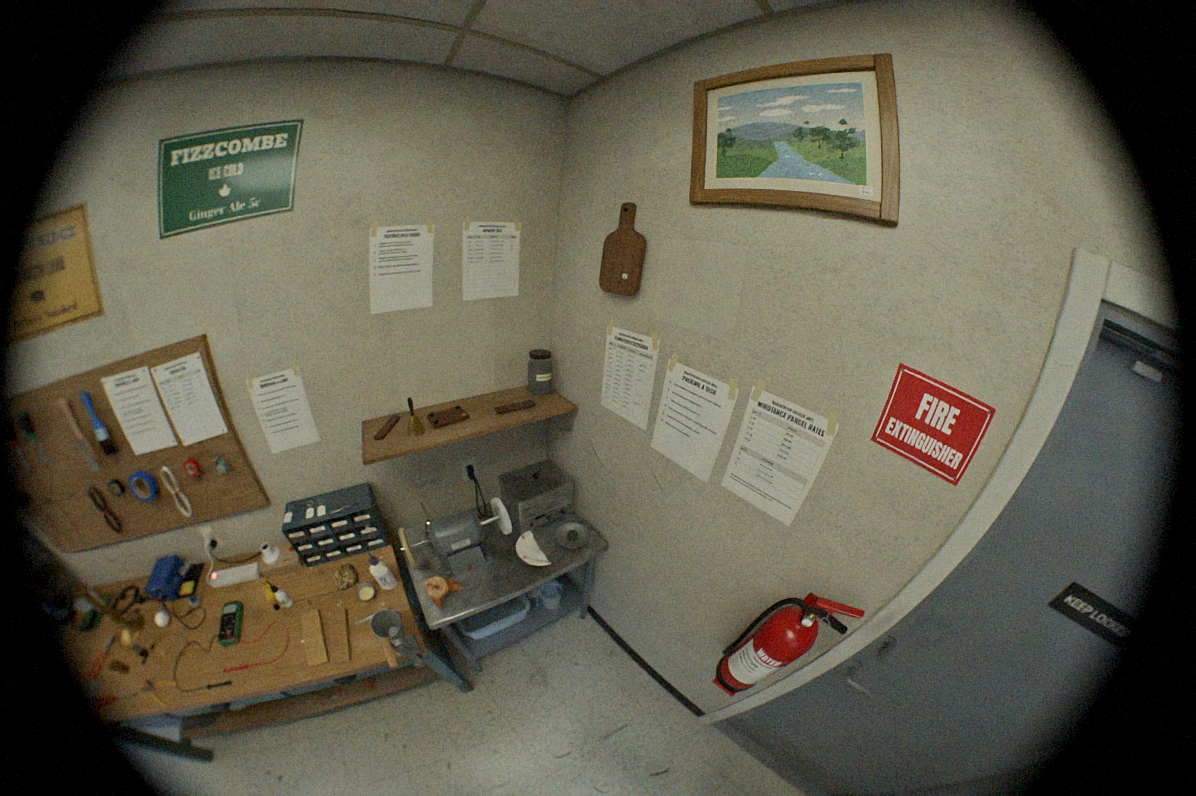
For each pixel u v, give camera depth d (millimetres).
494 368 1147
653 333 818
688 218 640
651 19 344
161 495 300
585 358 1088
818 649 493
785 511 589
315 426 751
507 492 1204
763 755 634
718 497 745
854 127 265
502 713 913
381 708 736
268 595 491
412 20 269
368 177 581
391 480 1013
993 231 146
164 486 312
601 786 595
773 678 606
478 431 911
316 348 686
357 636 547
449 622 793
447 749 658
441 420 911
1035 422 133
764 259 527
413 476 1074
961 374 253
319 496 791
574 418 1226
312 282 606
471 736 757
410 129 579
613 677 1178
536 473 1272
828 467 498
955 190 176
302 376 677
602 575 1335
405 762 526
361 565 789
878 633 355
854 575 440
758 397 612
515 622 1247
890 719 282
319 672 388
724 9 260
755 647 511
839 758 363
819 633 498
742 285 584
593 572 1311
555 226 1057
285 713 393
